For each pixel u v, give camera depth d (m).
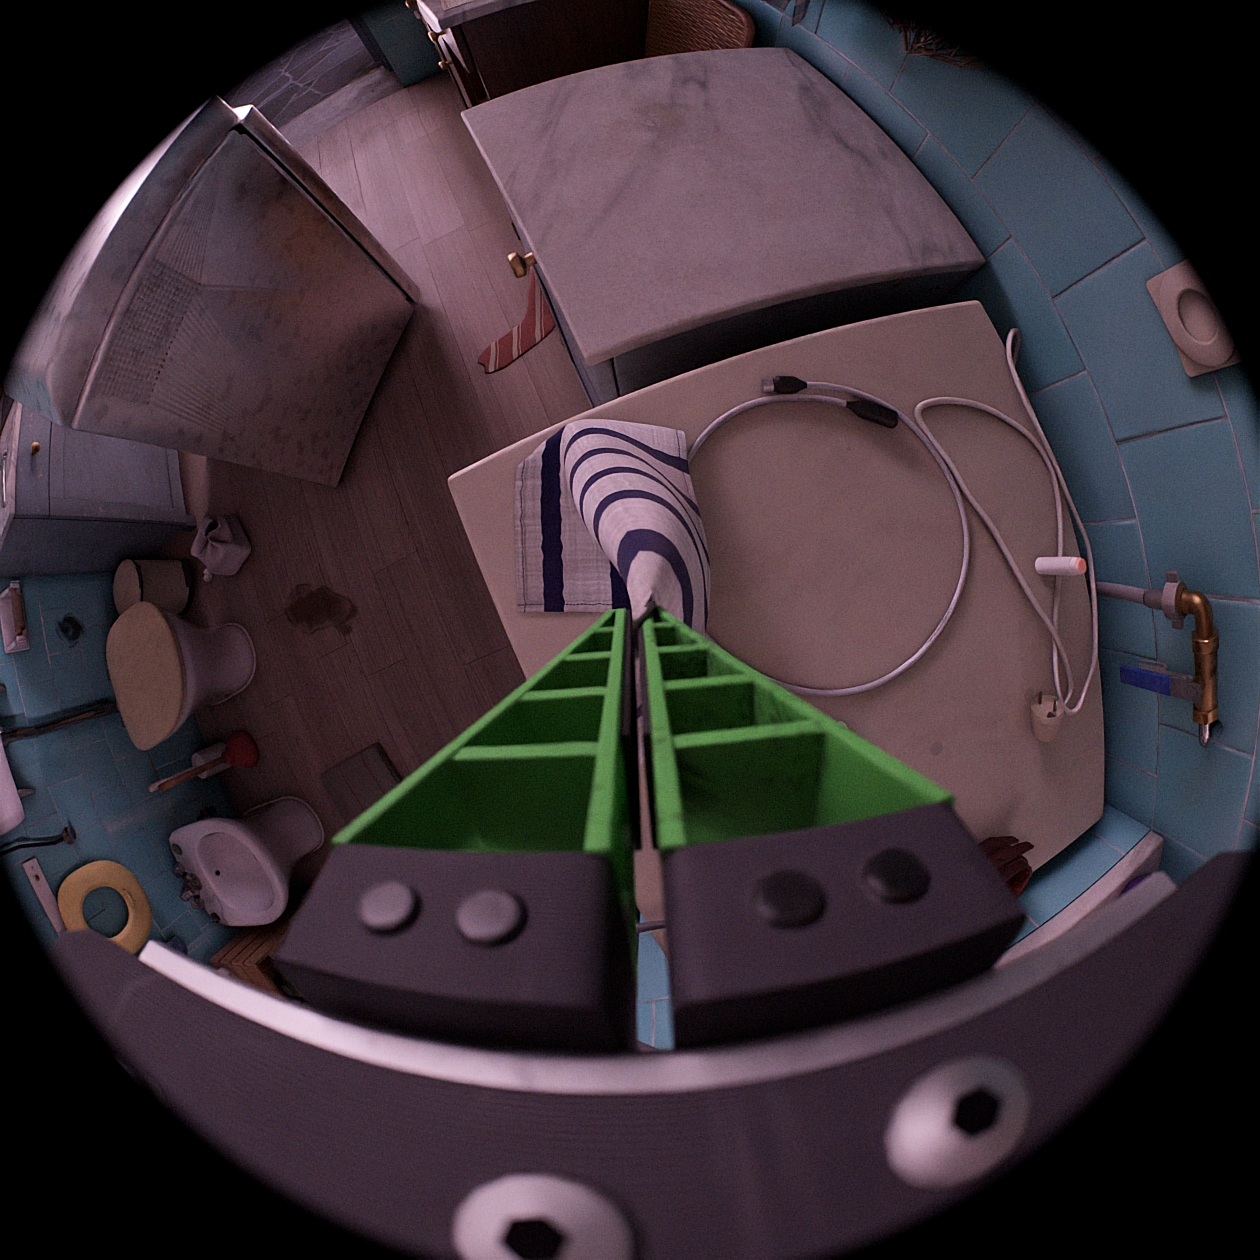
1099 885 0.317
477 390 1.185
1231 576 0.178
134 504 0.955
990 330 0.325
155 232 0.318
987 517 0.338
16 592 0.589
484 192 1.114
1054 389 0.336
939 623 0.357
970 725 0.363
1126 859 0.314
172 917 0.868
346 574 1.252
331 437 1.073
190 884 0.940
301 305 0.742
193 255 0.417
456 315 1.165
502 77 0.494
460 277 1.152
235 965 0.881
